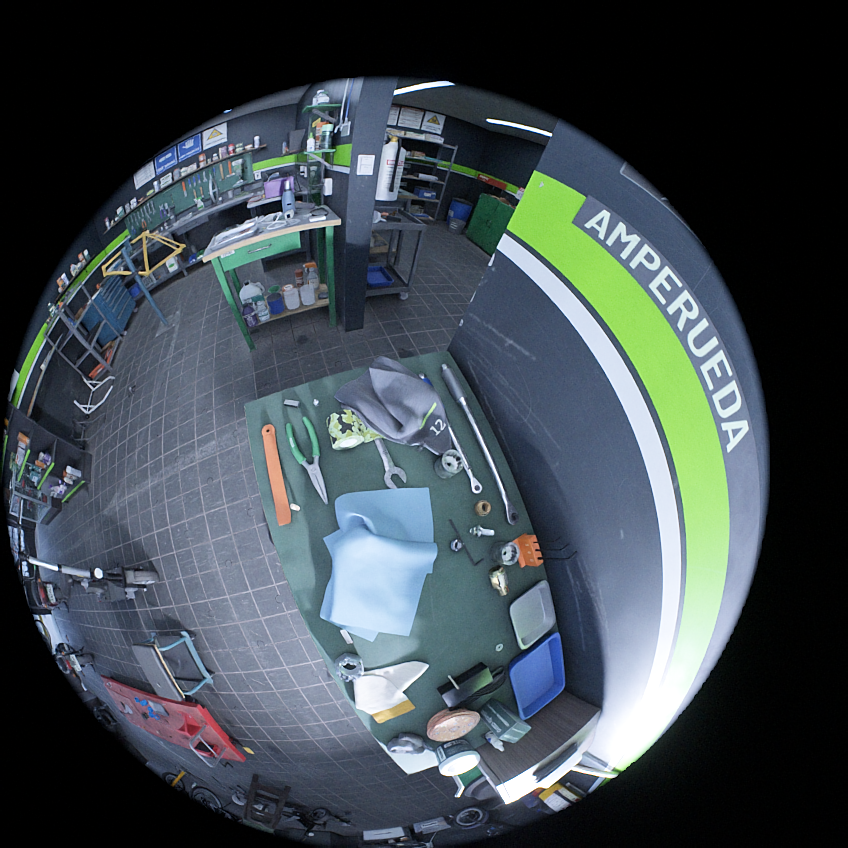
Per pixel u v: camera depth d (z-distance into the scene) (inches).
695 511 3.75
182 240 53.96
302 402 17.54
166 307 59.78
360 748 30.49
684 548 4.24
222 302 61.74
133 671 21.56
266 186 31.74
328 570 14.56
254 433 16.39
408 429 15.93
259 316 48.44
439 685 12.76
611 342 6.88
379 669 12.79
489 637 14.26
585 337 8.26
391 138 12.27
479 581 15.48
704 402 2.68
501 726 8.72
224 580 40.57
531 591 14.48
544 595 14.91
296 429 16.90
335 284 53.77
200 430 48.71
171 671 26.16
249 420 16.61
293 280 67.41
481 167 55.82
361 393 17.08
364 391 17.64
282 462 16.11
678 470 4.85
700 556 2.98
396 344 62.41
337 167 19.71
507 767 6.07
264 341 57.98
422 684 12.71
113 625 25.47
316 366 57.28
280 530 14.83
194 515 43.20
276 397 17.40
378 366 17.49
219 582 40.19
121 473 41.02
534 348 12.03
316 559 14.65
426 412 17.36
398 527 15.37
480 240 90.97
